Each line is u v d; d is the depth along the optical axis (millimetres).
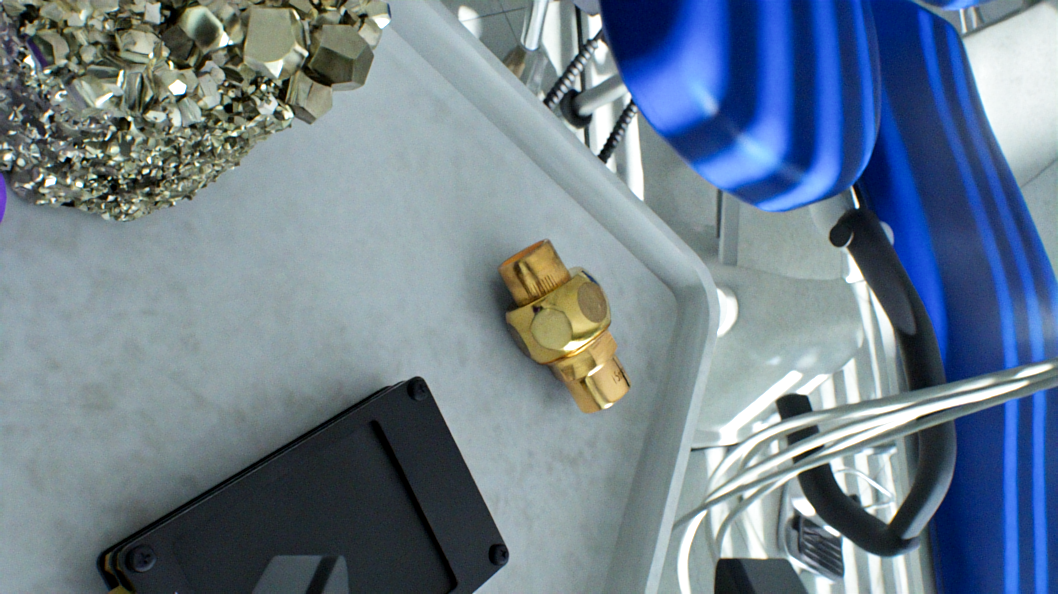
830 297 1675
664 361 329
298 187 251
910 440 1300
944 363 1237
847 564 1926
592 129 1687
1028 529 1348
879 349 2239
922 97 1464
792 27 937
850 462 2030
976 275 1331
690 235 1748
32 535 190
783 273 1591
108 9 175
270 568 91
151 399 212
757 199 973
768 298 1541
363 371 250
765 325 1522
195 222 229
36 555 189
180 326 220
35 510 191
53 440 196
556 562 279
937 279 1257
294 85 193
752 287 1531
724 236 1591
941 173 1387
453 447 242
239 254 234
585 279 273
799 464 992
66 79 172
